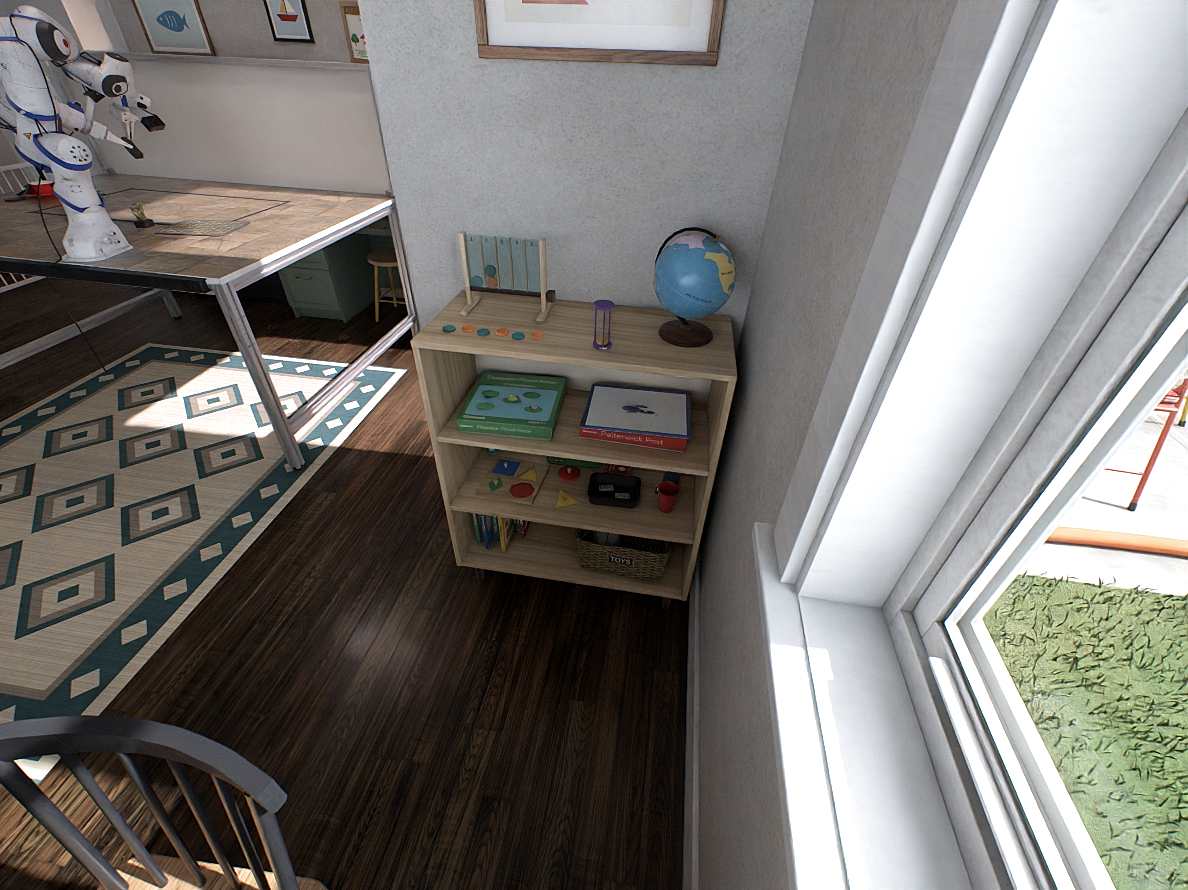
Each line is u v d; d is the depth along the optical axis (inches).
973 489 20.08
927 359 18.26
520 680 62.63
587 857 49.15
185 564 74.43
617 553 65.93
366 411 106.53
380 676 62.45
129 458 92.40
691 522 62.87
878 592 25.68
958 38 15.54
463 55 47.10
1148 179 14.14
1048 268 15.95
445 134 51.27
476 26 44.96
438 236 57.57
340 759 55.12
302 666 63.11
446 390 58.33
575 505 64.54
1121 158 14.08
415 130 51.49
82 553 75.38
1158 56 12.79
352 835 49.90
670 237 48.95
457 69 47.82
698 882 43.69
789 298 36.95
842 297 25.55
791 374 33.71
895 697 22.63
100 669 61.84
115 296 148.43
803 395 30.31
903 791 19.73
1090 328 15.76
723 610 48.14
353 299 141.50
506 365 65.70
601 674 63.57
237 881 32.68
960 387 18.68
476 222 55.97
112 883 31.93
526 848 49.54
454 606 70.54
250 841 29.55
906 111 20.61
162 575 72.80
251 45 121.71
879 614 26.00
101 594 70.03
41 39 65.07
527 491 65.97
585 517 62.94
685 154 48.96
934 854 18.19
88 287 152.92
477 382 62.81
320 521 82.11
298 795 52.38
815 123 35.62
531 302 58.51
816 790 19.80
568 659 64.99
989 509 19.71
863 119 25.69
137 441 96.29
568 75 46.73
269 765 54.44
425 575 74.48
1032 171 14.57
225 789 26.86
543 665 64.25
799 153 39.59
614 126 48.53
